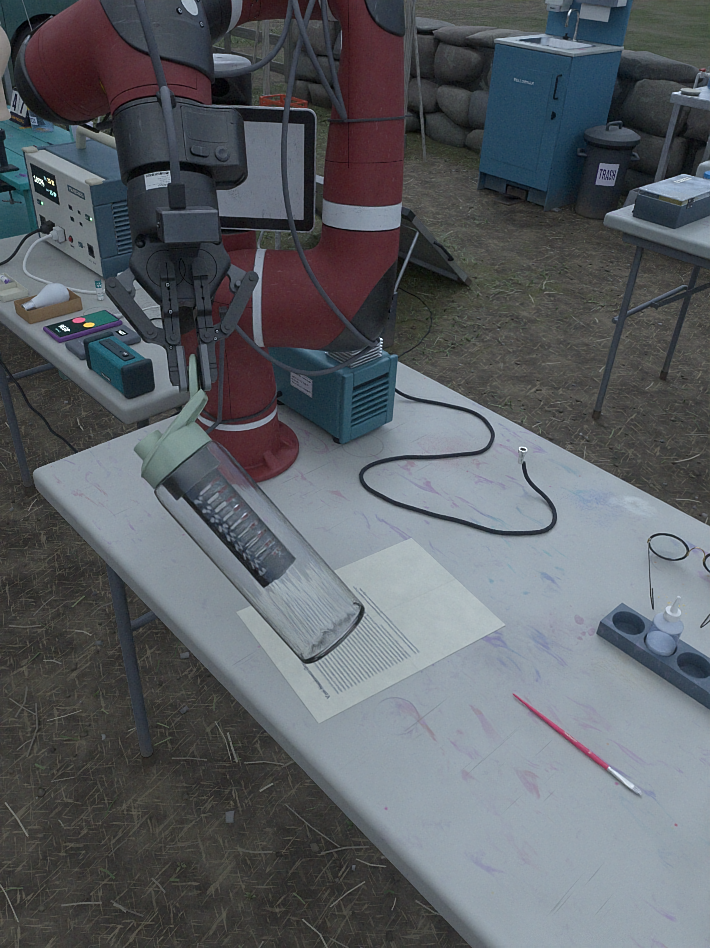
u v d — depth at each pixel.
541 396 3.059
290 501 1.269
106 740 1.749
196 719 1.803
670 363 3.178
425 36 5.974
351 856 1.561
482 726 0.938
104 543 1.174
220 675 1.006
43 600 2.081
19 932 1.422
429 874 0.794
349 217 1.029
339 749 0.904
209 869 1.528
